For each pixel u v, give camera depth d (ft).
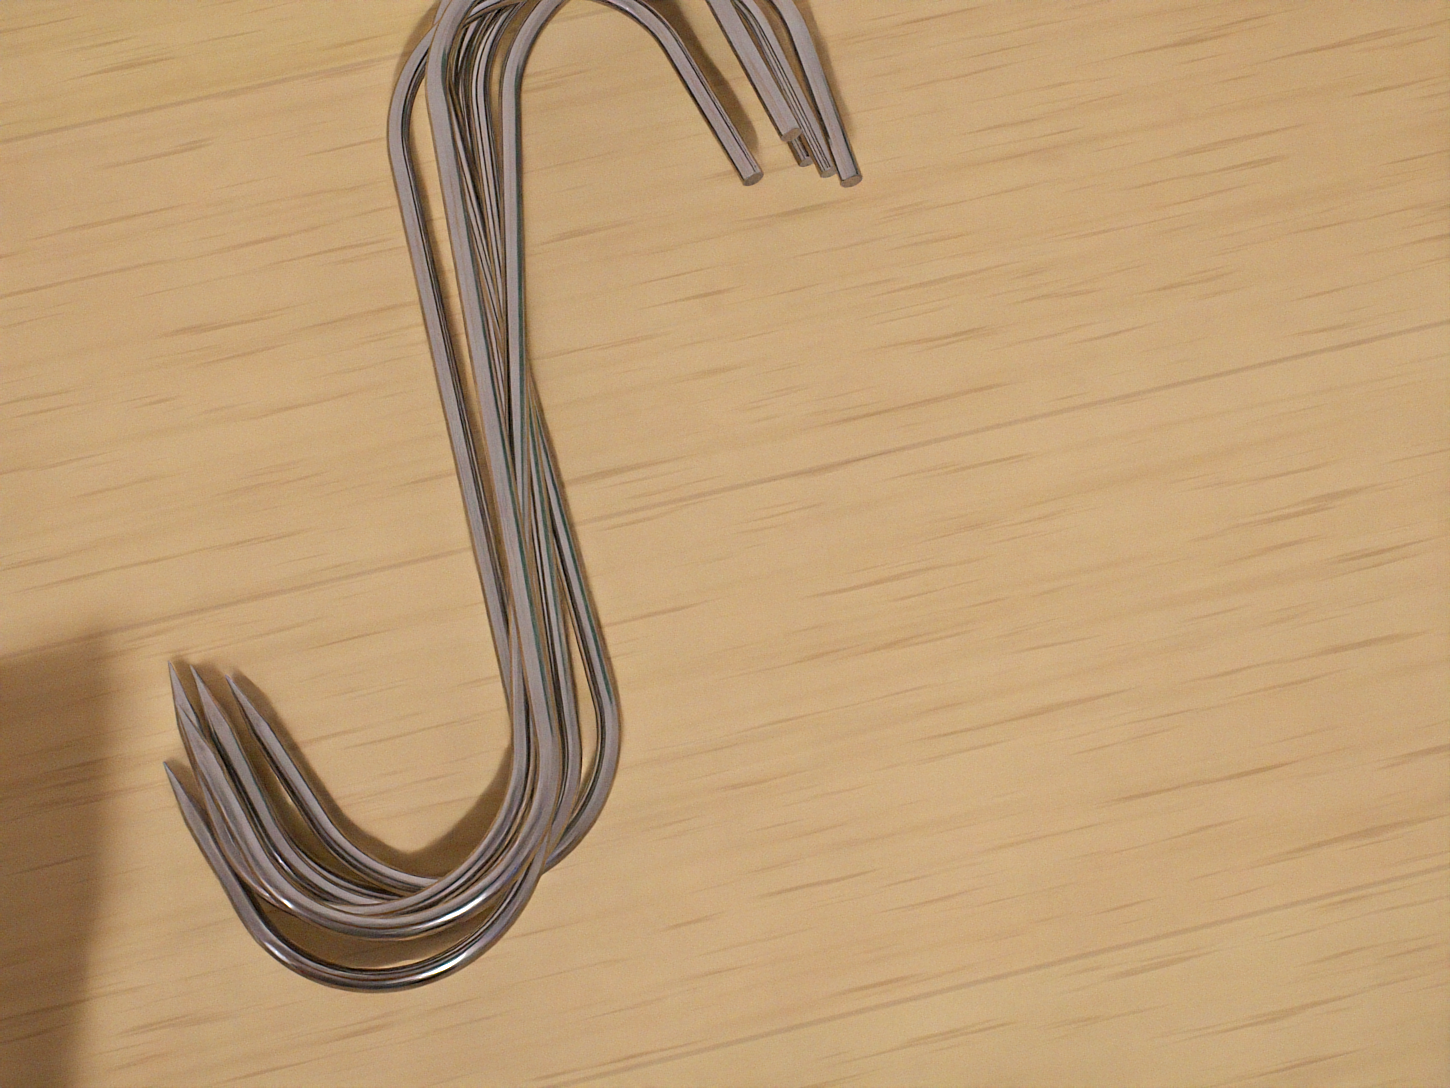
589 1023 2.099
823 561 2.188
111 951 2.106
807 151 2.256
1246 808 2.147
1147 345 2.235
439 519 2.191
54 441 2.201
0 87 2.271
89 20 2.287
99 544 2.181
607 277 2.241
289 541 2.185
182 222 2.246
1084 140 2.276
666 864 2.129
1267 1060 2.101
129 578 2.175
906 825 2.139
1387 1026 2.109
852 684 2.165
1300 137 2.280
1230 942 2.122
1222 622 2.182
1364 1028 2.108
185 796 2.113
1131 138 2.277
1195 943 2.121
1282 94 2.289
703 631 2.173
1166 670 2.172
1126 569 2.191
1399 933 2.126
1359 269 2.254
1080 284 2.247
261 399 2.212
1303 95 2.289
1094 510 2.202
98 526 2.185
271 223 2.247
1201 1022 2.107
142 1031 2.092
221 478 2.196
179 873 2.121
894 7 2.302
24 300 2.228
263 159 2.260
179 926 2.111
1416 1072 2.101
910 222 2.257
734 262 2.246
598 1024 2.099
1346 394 2.228
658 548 2.188
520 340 2.158
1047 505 2.202
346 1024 2.096
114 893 2.117
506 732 2.151
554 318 2.232
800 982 2.109
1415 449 2.218
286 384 2.215
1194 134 2.279
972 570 2.188
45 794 2.134
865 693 2.163
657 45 2.290
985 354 2.231
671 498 2.198
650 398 2.217
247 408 2.210
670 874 2.127
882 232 2.254
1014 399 2.222
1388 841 2.143
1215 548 2.196
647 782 2.144
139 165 2.257
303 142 2.264
